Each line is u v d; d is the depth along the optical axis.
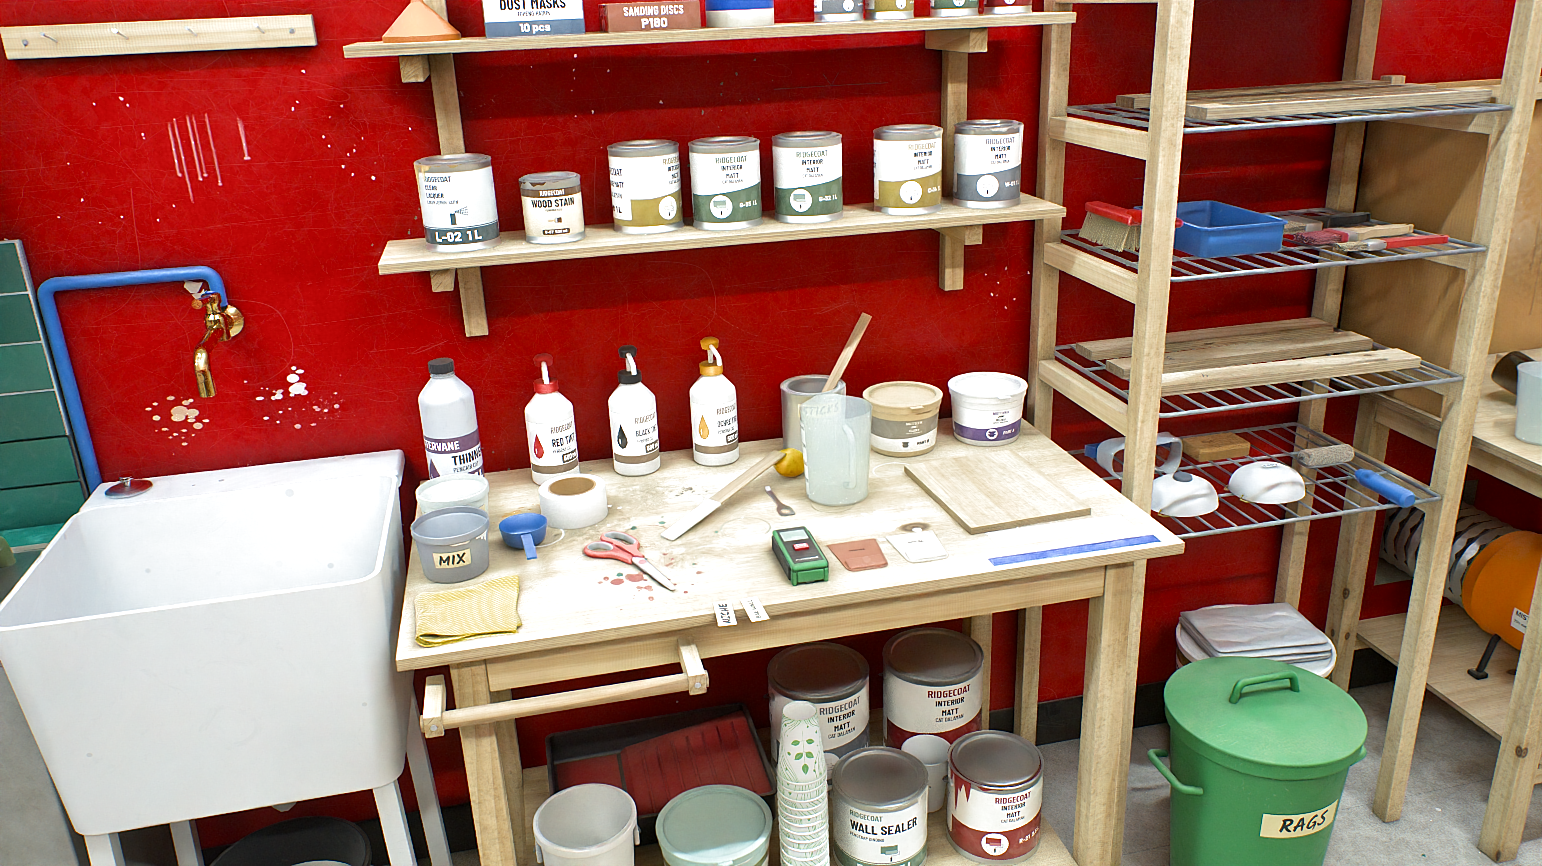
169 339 1.847
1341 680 2.551
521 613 1.549
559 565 1.677
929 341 2.152
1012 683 2.466
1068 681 2.499
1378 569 2.675
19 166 1.718
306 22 1.721
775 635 1.604
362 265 1.876
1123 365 2.006
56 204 1.746
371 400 1.953
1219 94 1.978
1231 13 2.071
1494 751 2.457
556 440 1.921
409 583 1.642
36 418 1.821
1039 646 2.379
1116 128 1.808
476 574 1.650
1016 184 1.907
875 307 2.105
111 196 1.759
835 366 2.011
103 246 1.780
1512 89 1.785
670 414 2.084
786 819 1.812
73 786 1.543
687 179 1.949
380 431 1.974
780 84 1.931
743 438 2.132
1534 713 2.033
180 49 1.695
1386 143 2.140
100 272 1.791
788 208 1.841
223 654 1.518
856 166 2.008
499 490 1.945
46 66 1.683
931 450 2.039
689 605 1.552
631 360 1.881
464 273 1.886
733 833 1.824
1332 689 2.003
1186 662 2.327
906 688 2.101
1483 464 2.075
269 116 1.772
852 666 2.133
